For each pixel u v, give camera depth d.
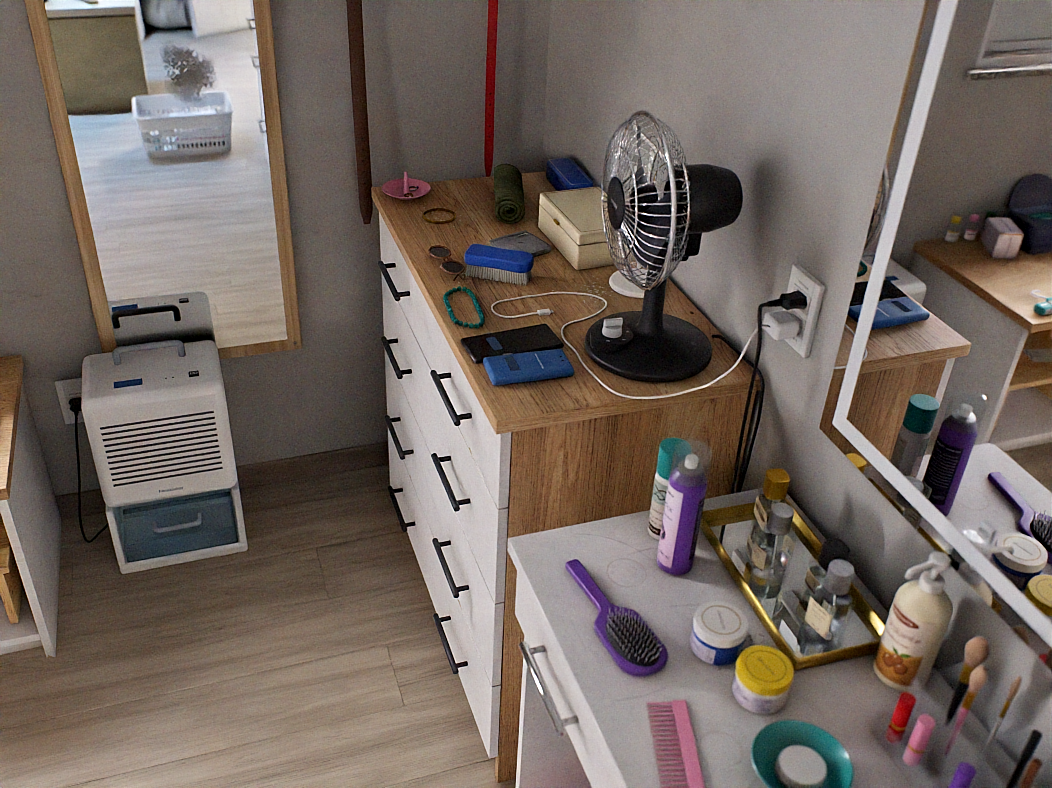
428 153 2.418
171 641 2.315
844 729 1.260
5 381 2.260
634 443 1.658
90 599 2.411
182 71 2.120
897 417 1.311
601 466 1.662
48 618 2.251
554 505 1.675
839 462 1.502
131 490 2.355
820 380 1.518
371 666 2.279
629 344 1.665
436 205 2.158
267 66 2.172
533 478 1.628
